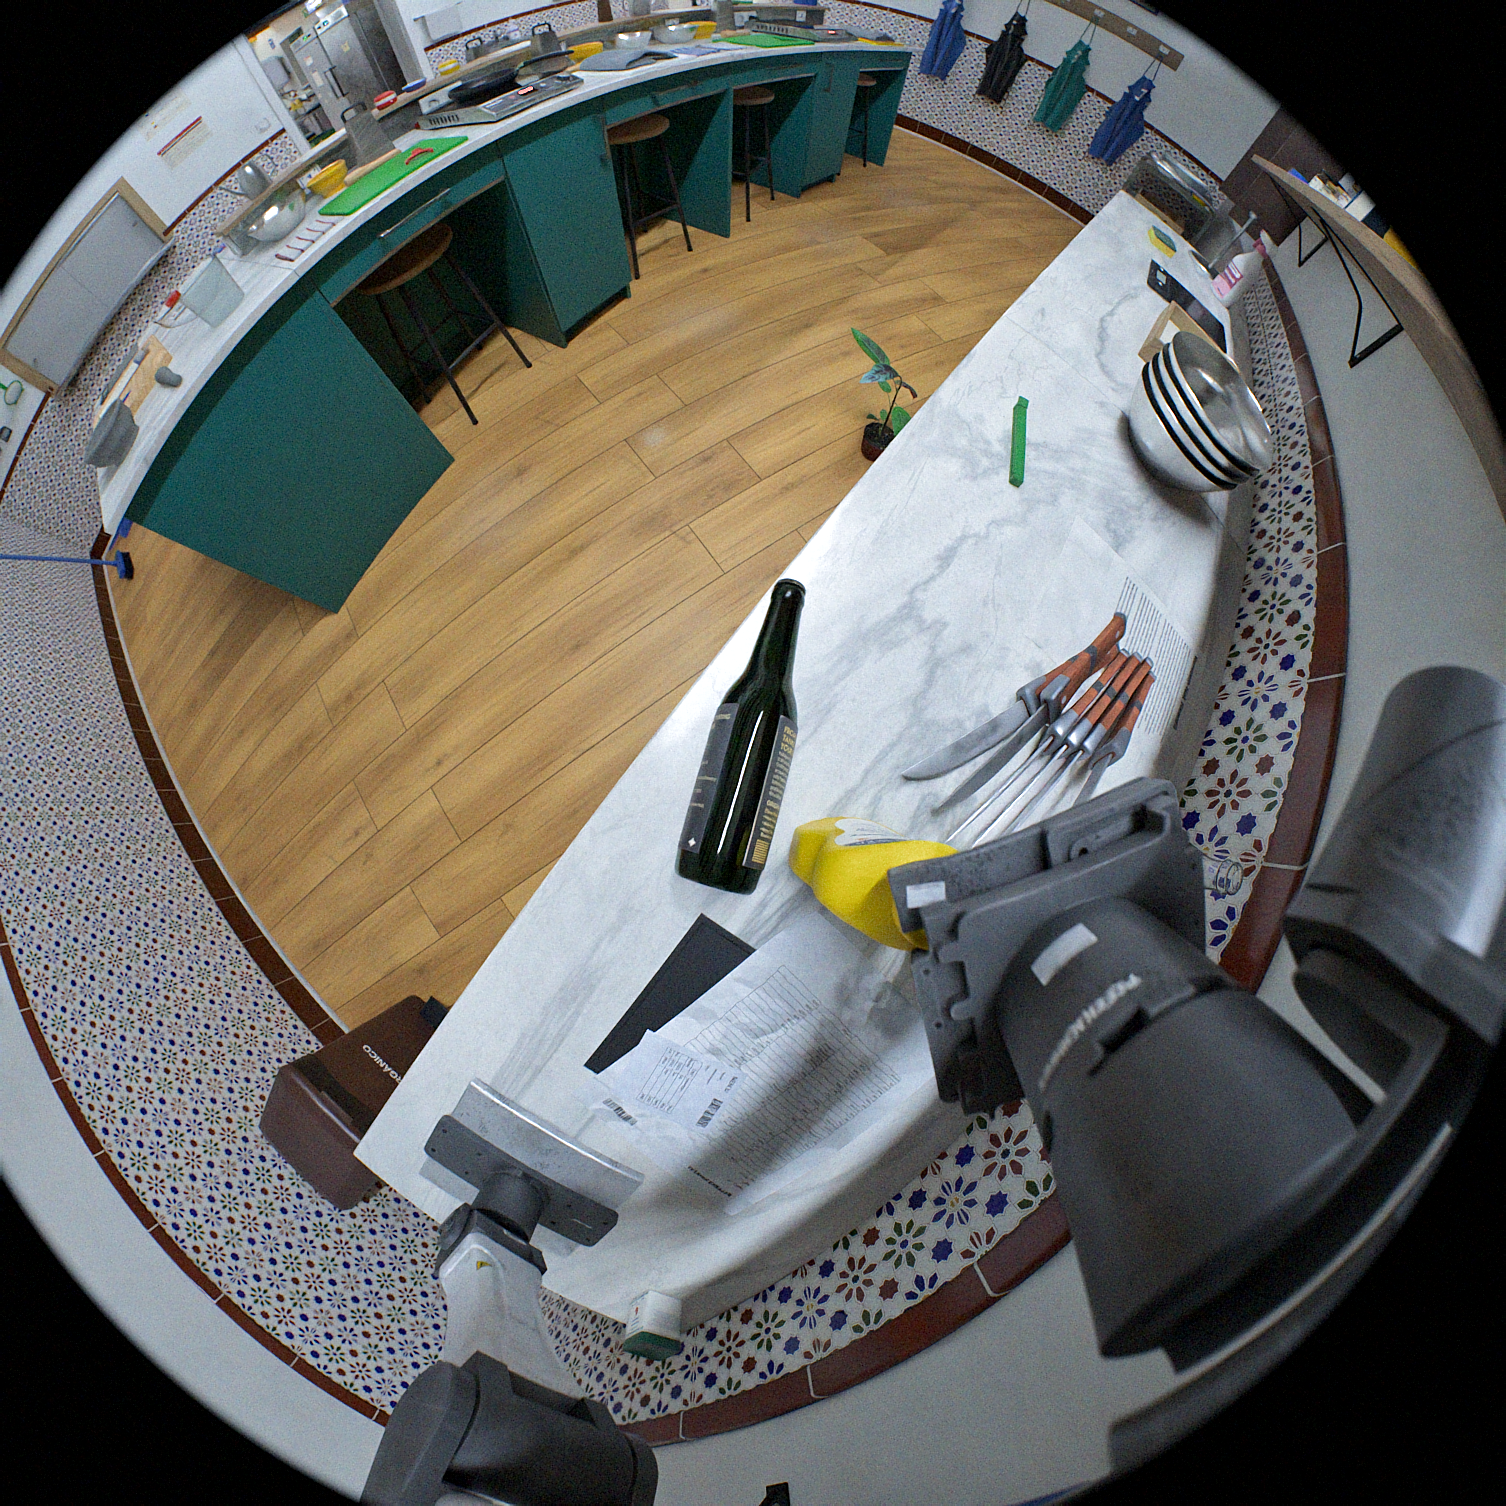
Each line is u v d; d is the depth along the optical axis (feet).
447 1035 1.189
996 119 3.721
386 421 3.318
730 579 4.314
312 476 3.008
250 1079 2.464
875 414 4.458
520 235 2.877
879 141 4.417
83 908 1.815
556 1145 1.123
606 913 1.220
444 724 4.224
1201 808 1.130
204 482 2.060
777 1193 1.147
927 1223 0.953
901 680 1.263
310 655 4.284
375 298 3.036
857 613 1.276
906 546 1.291
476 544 4.354
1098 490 1.315
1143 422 1.154
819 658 1.267
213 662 4.293
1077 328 1.385
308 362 2.226
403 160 1.538
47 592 2.631
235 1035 2.687
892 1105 1.170
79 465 2.836
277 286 1.481
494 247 3.164
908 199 4.874
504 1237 0.777
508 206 2.517
